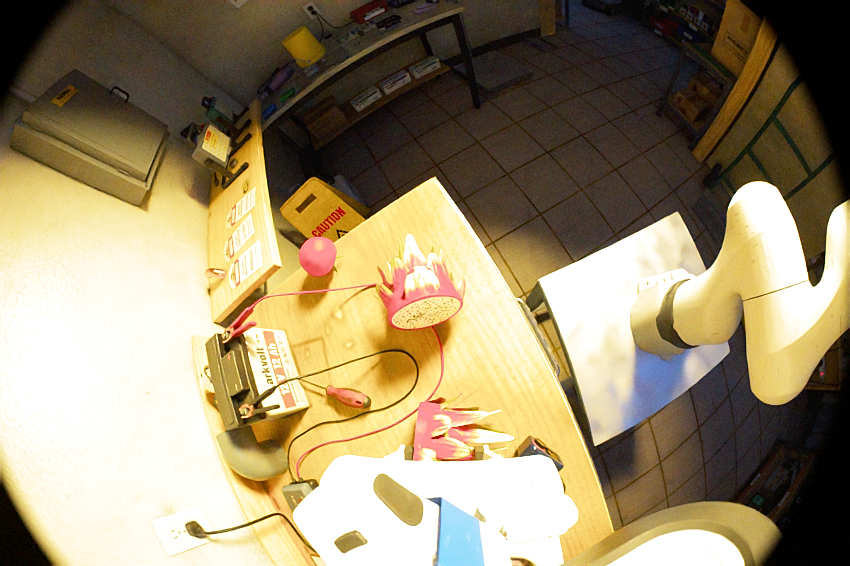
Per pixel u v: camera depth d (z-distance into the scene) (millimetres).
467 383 318
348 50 872
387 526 82
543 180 1201
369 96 1377
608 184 1062
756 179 385
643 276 403
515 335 309
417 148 1517
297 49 856
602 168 1085
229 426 286
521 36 1380
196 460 316
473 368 319
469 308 337
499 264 1210
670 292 283
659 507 577
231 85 1041
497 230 1244
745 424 412
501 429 289
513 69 1313
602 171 1083
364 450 345
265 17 755
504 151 1309
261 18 748
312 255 364
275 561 276
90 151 204
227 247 571
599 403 394
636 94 1022
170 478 241
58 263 163
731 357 595
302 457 379
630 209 998
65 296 173
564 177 1161
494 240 1240
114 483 133
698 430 612
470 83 1227
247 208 570
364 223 422
